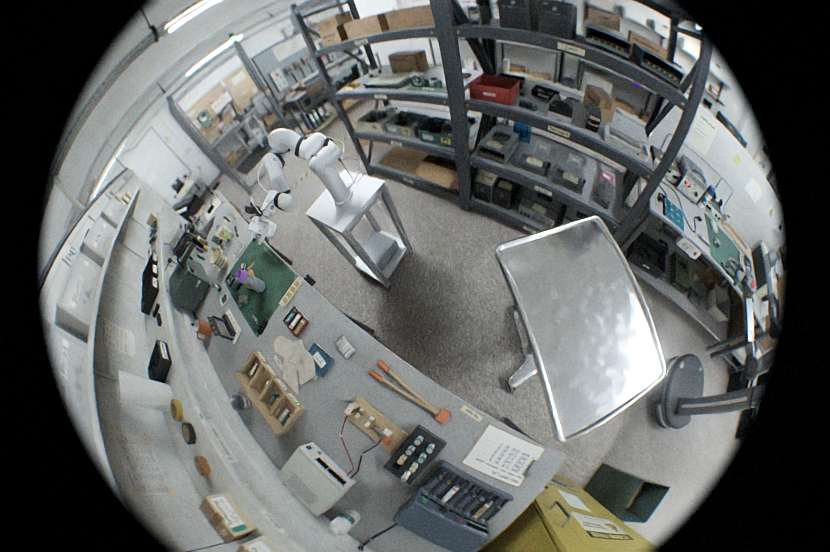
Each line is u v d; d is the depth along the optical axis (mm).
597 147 795
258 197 2958
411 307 1740
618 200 1095
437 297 1731
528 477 456
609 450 888
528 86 1086
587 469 880
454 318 1635
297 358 782
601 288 636
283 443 641
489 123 1530
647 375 453
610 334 564
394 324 1709
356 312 1814
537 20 568
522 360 1397
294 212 2542
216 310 1003
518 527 403
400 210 2174
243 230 1231
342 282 1963
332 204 1247
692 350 899
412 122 1809
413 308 1733
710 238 560
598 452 917
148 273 673
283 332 854
